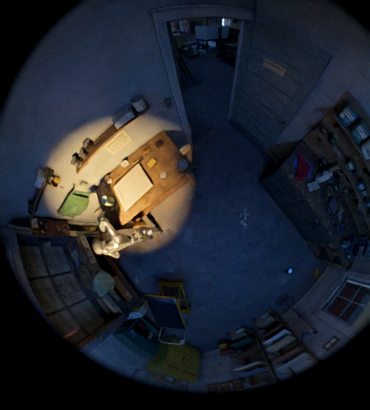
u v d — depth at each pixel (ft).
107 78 1.737
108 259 4.929
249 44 2.781
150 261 5.609
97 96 1.899
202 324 4.087
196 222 6.338
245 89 4.942
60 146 1.776
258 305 4.499
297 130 4.507
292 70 2.513
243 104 5.839
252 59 3.325
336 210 3.425
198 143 7.763
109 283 3.311
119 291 3.777
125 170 4.311
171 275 5.377
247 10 1.339
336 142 2.916
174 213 6.492
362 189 2.127
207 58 12.332
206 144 7.730
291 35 1.438
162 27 1.359
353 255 2.270
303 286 4.572
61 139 1.701
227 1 0.989
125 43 1.267
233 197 6.708
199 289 5.102
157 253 5.783
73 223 3.914
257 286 5.019
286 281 4.924
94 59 1.068
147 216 6.432
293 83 2.881
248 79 4.350
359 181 2.275
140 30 1.168
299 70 2.320
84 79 1.262
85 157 2.572
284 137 5.481
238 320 4.137
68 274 2.090
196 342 3.261
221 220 6.349
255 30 2.073
